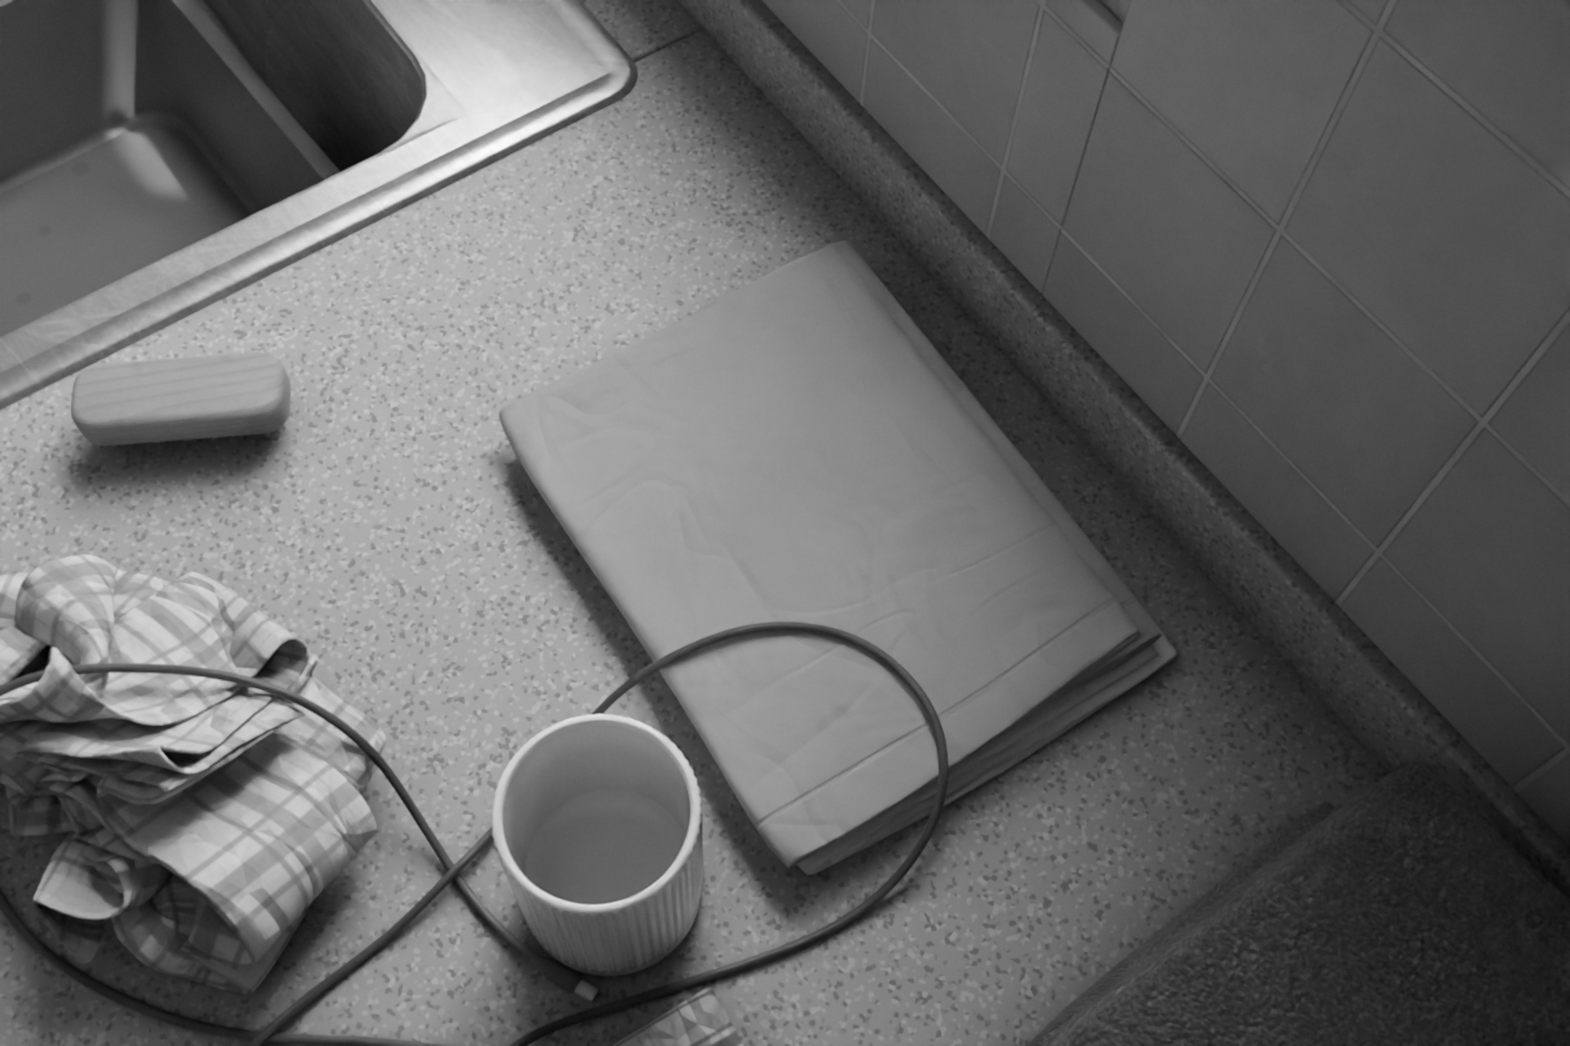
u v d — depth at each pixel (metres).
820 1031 0.648
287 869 0.619
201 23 1.079
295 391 0.782
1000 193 0.744
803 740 0.677
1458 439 0.571
